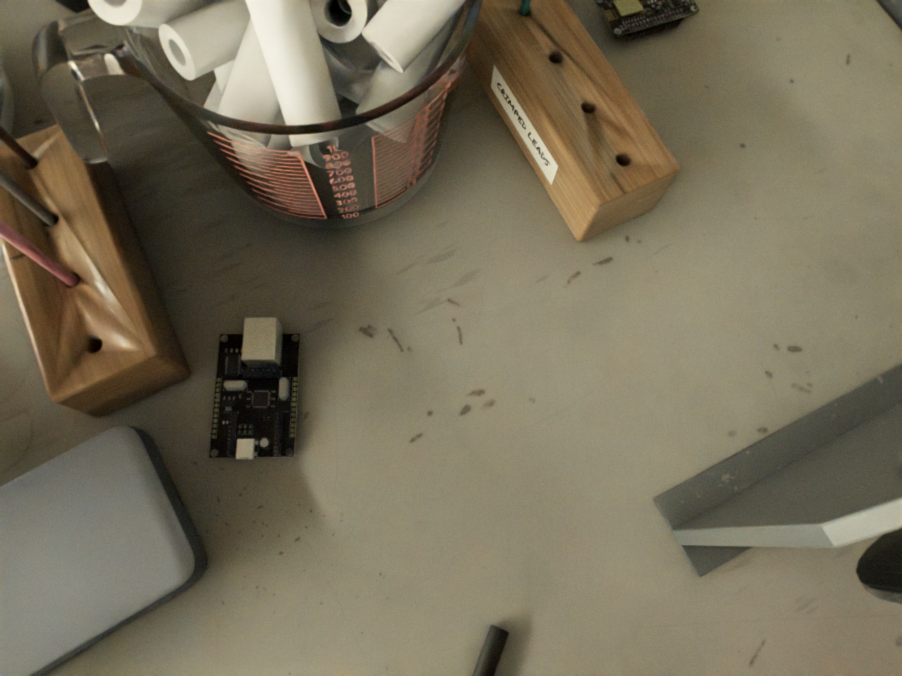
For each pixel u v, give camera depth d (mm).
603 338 326
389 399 314
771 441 310
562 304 331
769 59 383
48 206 294
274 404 308
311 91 239
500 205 348
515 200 349
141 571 265
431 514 298
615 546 296
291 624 282
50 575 263
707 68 380
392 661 278
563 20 335
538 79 323
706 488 302
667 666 281
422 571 290
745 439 313
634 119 317
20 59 368
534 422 312
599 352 324
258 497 298
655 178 308
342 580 288
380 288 331
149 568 265
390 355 320
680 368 323
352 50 277
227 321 323
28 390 310
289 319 325
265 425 305
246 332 304
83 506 272
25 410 307
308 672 276
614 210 319
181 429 306
